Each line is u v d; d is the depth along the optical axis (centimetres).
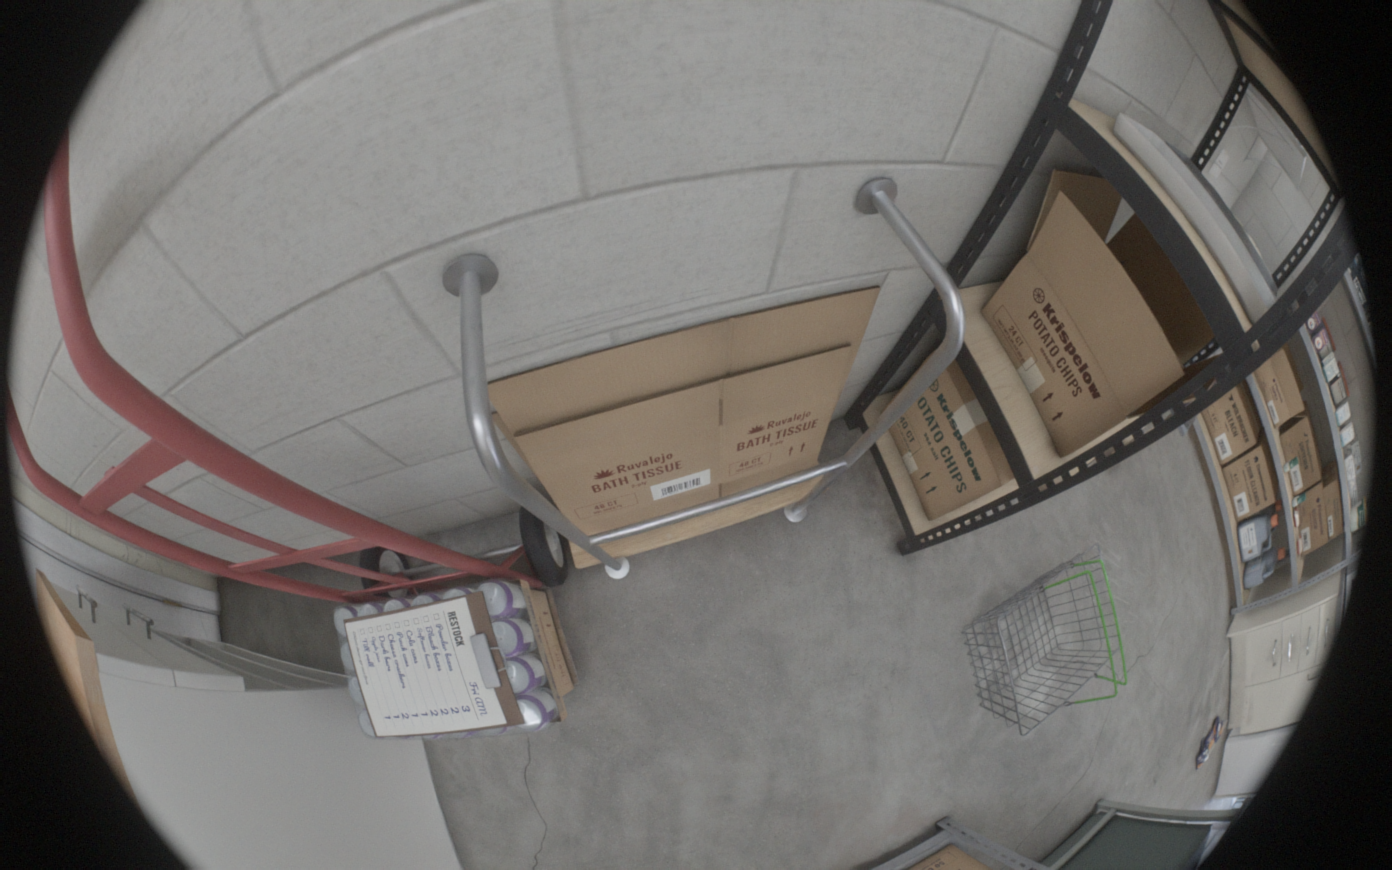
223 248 21.2
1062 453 56.0
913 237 41.2
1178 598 86.1
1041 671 84.4
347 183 24.5
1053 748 71.8
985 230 52.7
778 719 84.8
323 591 54.5
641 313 53.6
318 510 27.9
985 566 99.6
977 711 81.8
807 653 91.8
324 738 44.4
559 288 45.1
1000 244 62.1
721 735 83.1
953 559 100.9
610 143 31.8
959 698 84.1
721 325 59.8
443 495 82.1
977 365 64.1
